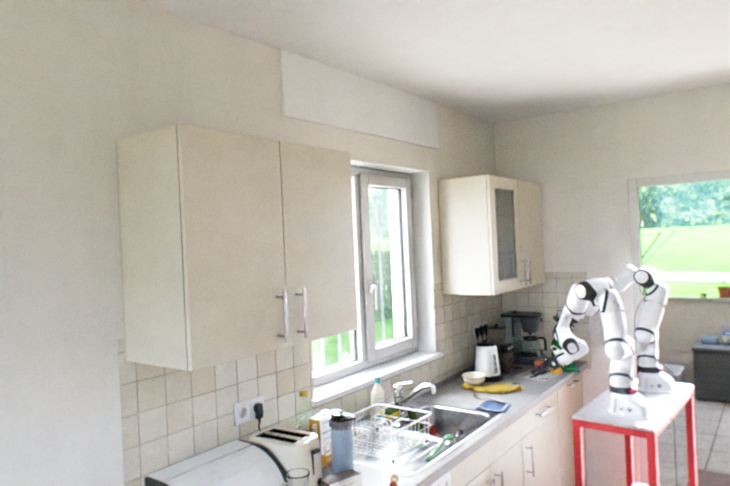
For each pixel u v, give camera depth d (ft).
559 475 11.121
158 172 5.400
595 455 12.473
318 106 8.408
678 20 7.435
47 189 5.289
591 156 12.347
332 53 8.112
